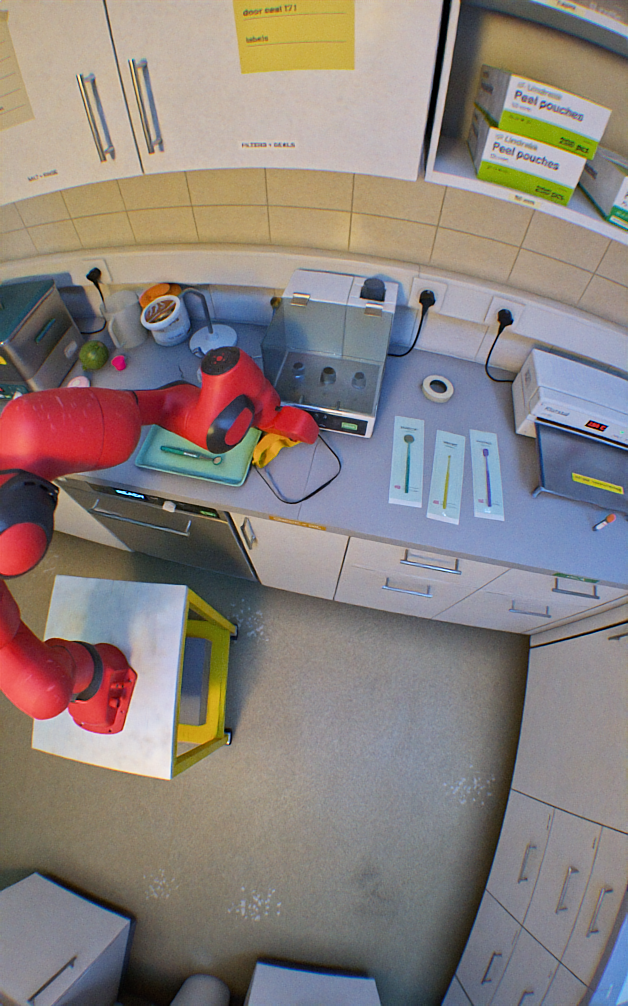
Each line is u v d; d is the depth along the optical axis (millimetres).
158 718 802
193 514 1033
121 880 1146
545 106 287
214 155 436
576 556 815
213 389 615
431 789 1345
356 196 715
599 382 836
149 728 791
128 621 897
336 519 861
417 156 392
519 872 926
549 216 620
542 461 832
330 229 807
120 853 1205
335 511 869
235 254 872
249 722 1479
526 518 858
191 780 1369
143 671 847
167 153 434
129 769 747
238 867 1210
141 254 898
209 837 1265
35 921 745
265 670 1571
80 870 1146
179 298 891
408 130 361
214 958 997
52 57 259
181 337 1084
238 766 1401
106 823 1262
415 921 1079
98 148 395
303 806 1331
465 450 935
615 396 818
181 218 828
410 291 872
